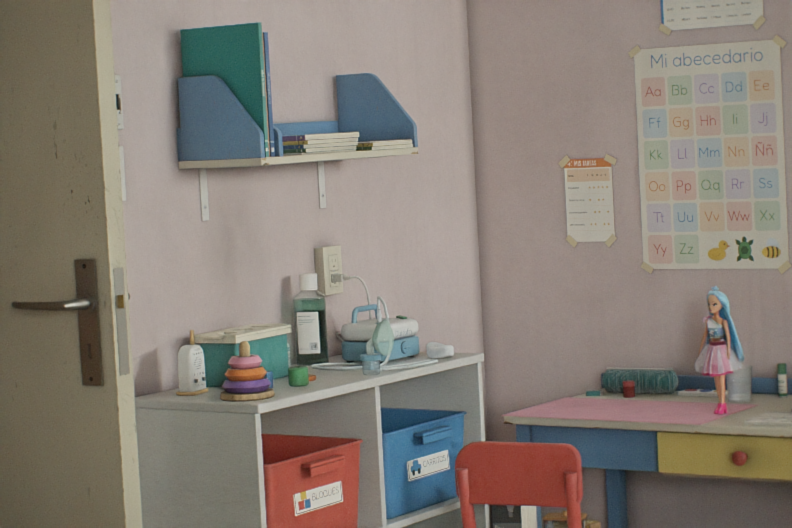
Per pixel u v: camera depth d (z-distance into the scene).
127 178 4.350
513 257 5.432
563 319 5.360
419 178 5.262
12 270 3.127
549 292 5.378
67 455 3.098
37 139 3.076
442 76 5.352
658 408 4.865
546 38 5.317
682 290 5.153
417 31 5.258
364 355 4.511
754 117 4.998
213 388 4.428
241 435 4.161
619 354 5.273
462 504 4.524
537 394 5.426
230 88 4.403
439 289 5.336
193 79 4.439
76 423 3.082
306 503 4.304
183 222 4.499
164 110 4.449
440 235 5.341
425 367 4.626
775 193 4.983
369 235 5.078
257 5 4.717
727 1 5.013
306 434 4.601
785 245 4.980
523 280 5.421
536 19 5.329
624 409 4.879
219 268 4.600
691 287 5.138
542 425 4.865
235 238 4.647
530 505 4.454
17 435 3.151
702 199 5.097
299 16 4.848
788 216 4.971
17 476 3.158
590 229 5.288
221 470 4.200
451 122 5.387
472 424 4.849
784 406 4.800
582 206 5.296
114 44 4.319
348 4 5.010
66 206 3.056
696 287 5.130
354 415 4.519
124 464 3.045
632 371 5.138
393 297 5.163
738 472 4.560
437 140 5.332
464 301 5.434
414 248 5.241
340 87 4.939
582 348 5.335
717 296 4.697
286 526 4.256
